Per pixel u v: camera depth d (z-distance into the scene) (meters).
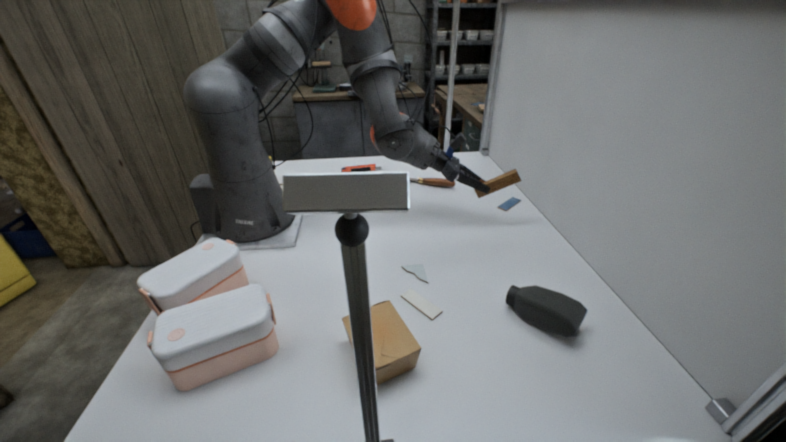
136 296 1.965
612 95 0.758
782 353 0.469
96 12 1.461
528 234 0.998
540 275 0.844
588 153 0.852
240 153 0.839
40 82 1.571
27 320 1.816
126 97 1.652
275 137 3.493
